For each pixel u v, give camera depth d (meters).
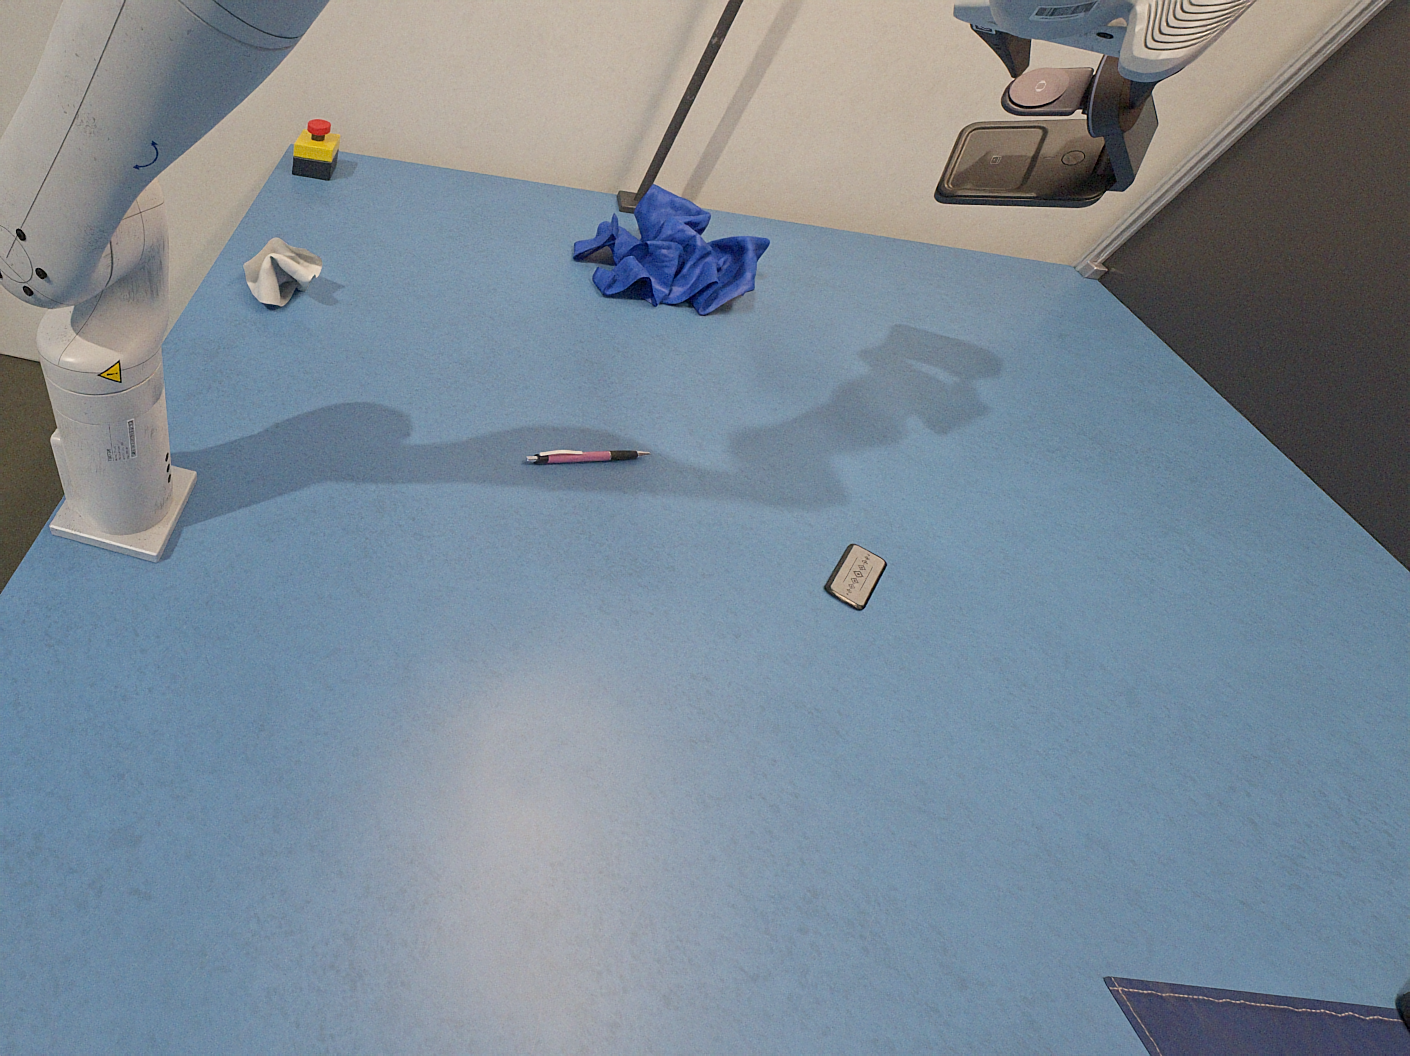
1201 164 0.909
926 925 0.436
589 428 0.748
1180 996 0.414
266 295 0.856
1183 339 0.887
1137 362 0.873
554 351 0.843
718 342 0.869
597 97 1.100
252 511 0.650
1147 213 0.962
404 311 0.891
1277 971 0.426
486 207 1.105
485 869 0.448
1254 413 0.797
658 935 0.426
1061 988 0.415
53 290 0.398
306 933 0.420
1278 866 0.467
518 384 0.796
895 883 0.451
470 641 0.563
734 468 0.714
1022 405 0.804
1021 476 0.721
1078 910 0.445
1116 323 0.935
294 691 0.528
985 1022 0.403
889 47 0.959
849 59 0.980
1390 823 0.490
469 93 1.147
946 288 0.983
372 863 0.448
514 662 0.551
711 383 0.811
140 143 0.301
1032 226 1.062
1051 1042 0.397
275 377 0.788
